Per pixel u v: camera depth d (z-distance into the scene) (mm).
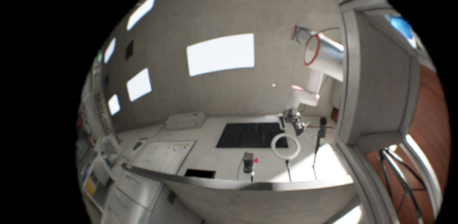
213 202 370
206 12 903
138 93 1604
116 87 1206
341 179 313
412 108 133
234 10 965
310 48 262
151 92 1687
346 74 165
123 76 1134
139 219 173
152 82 1552
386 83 149
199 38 1227
